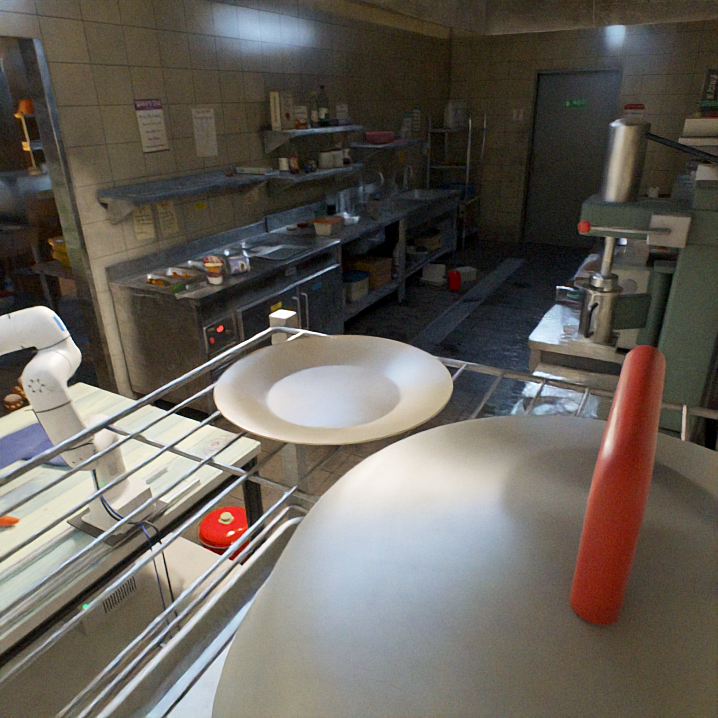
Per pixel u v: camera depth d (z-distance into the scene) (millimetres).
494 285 5964
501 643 164
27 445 1803
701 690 148
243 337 3413
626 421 161
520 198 7412
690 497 206
